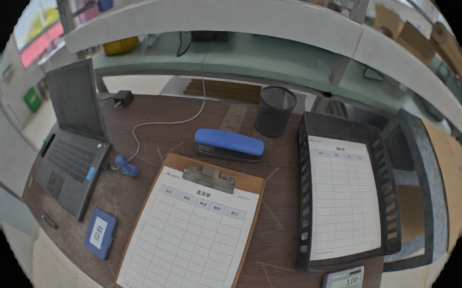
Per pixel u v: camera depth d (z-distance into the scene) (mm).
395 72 306
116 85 1797
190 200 324
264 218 310
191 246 271
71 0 1502
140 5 310
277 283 232
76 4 1700
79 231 251
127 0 3332
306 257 219
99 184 330
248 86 1379
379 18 587
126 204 311
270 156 390
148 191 333
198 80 1413
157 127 433
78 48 414
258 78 526
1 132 324
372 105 459
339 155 386
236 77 539
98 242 236
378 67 323
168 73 564
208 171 350
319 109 569
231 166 374
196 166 368
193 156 386
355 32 278
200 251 267
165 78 1818
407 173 610
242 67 482
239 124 442
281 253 268
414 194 464
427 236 151
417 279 405
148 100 496
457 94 758
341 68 403
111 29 366
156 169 364
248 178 356
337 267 236
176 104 483
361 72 544
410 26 370
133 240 264
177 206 315
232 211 314
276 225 301
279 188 346
